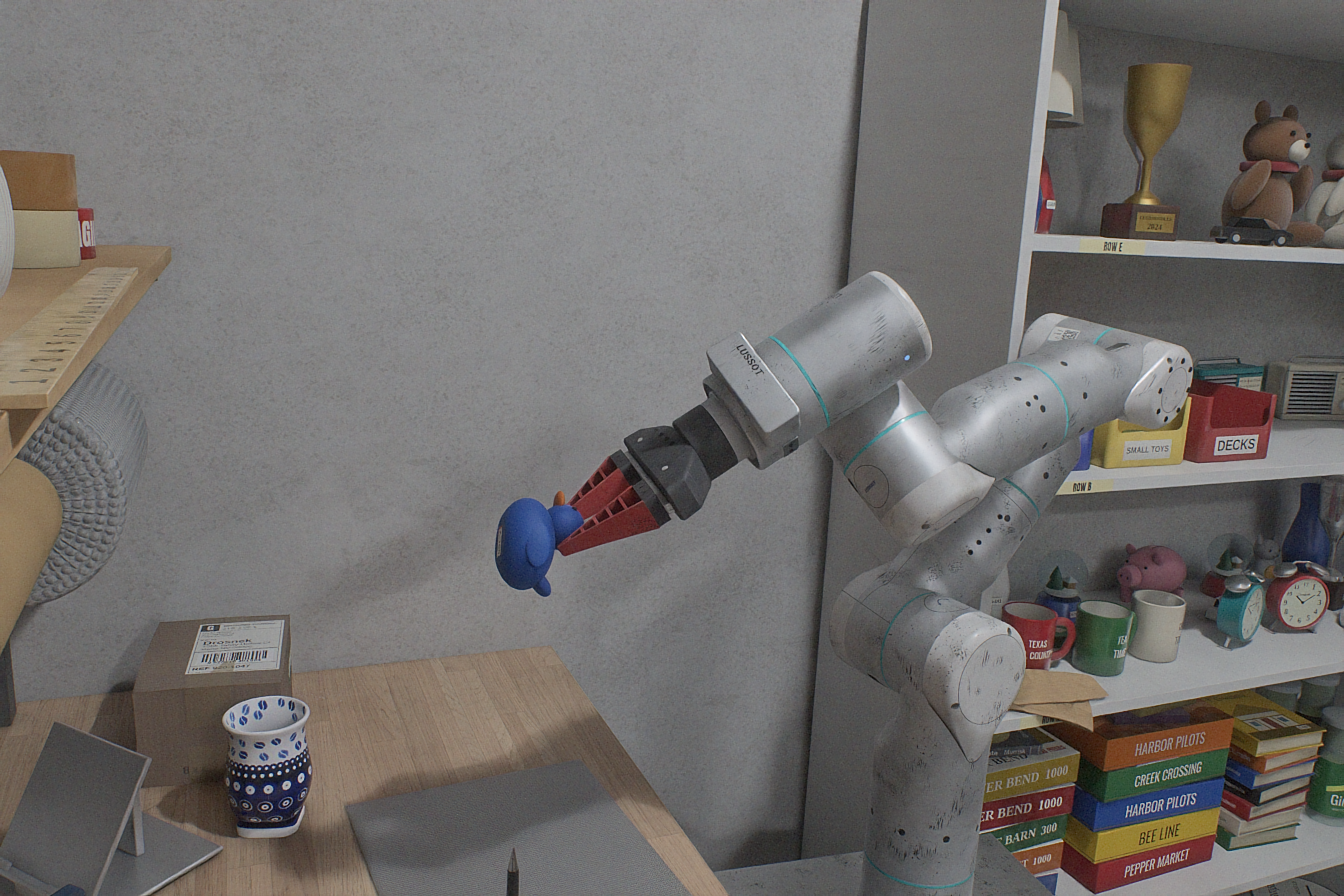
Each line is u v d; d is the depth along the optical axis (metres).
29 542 0.821
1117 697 1.578
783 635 1.822
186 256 1.358
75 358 0.425
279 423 1.444
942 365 1.483
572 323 1.567
